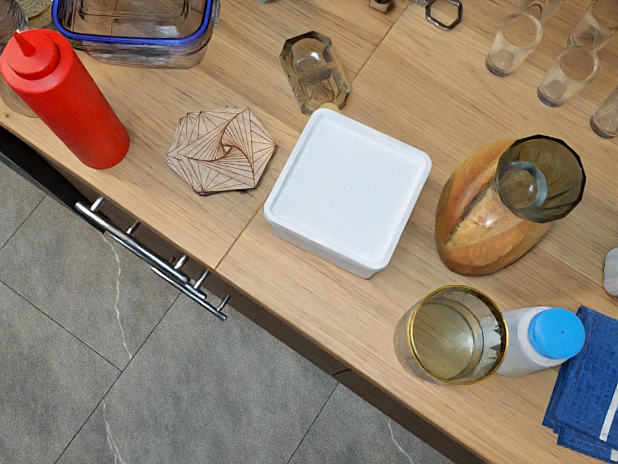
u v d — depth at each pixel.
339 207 0.501
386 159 0.514
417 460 1.350
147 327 1.425
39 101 0.439
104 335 1.419
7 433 1.356
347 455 1.351
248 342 1.418
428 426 0.847
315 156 0.514
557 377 0.528
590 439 0.506
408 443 1.360
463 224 0.509
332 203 0.502
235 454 1.349
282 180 0.500
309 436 1.361
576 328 0.432
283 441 1.358
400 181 0.509
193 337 1.420
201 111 0.583
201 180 0.563
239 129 0.578
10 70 0.430
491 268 0.514
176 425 1.365
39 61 0.421
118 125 0.547
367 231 0.496
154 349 1.411
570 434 0.507
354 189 0.506
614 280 0.524
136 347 1.412
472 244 0.504
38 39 0.425
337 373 1.126
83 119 0.483
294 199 0.503
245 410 1.375
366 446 1.357
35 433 1.356
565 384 0.515
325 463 1.346
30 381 1.388
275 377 1.396
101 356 1.406
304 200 0.503
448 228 0.516
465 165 0.523
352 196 0.504
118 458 1.344
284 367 1.403
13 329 1.420
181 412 1.373
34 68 0.419
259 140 0.575
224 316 1.045
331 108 0.550
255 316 1.108
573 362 0.520
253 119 0.581
